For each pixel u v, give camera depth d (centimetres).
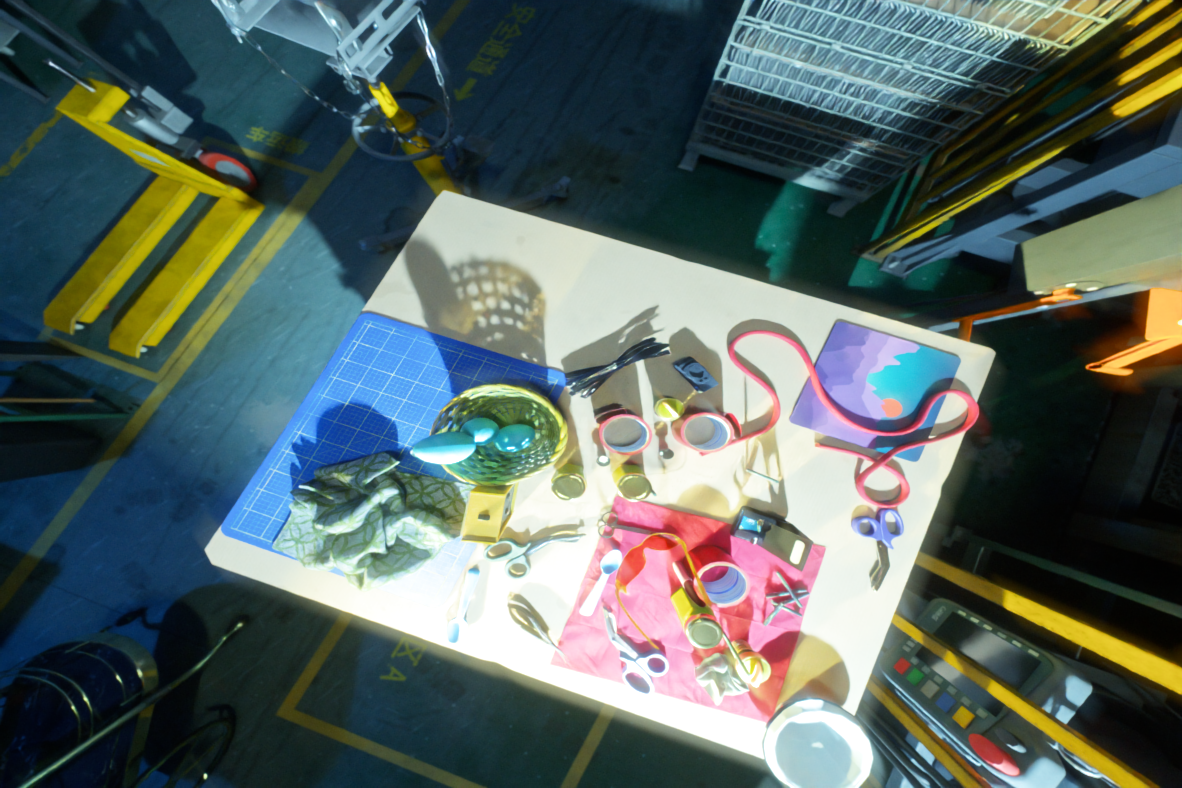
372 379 48.2
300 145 139.6
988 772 42.6
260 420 124.2
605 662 43.3
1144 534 103.1
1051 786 39.8
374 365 48.5
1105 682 56.3
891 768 57.2
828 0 78.4
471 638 43.9
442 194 52.4
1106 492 114.5
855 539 45.3
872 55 85.8
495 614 44.2
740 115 109.9
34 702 90.2
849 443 47.1
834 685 43.0
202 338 128.6
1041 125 83.3
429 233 51.6
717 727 42.4
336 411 47.6
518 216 51.9
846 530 45.5
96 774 87.9
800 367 48.5
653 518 45.6
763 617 43.9
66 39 87.7
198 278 125.2
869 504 45.9
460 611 43.3
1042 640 66.0
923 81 85.4
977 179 116.5
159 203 127.1
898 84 88.4
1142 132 76.3
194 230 125.6
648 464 46.8
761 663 39.2
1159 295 52.8
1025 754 41.3
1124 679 56.4
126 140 101.6
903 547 45.2
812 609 44.2
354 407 47.7
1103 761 32.9
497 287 50.4
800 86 96.0
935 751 43.2
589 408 47.9
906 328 49.3
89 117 94.6
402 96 85.1
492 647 43.7
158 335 123.7
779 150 118.1
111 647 90.4
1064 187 85.7
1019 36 73.0
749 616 43.9
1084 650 57.0
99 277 123.2
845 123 106.3
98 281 123.0
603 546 45.2
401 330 49.2
